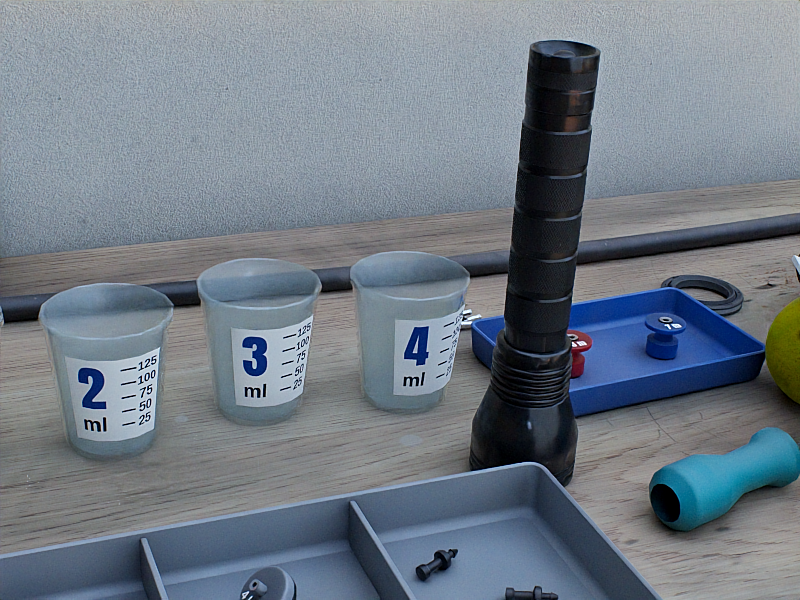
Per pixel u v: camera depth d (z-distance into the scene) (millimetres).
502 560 616
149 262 918
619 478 692
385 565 573
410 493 624
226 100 949
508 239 989
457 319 726
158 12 904
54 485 660
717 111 1116
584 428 738
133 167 944
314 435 716
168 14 907
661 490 664
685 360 814
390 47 979
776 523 660
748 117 1131
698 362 812
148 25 905
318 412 739
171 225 974
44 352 789
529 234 622
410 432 724
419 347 717
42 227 938
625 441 727
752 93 1122
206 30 922
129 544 577
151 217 966
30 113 900
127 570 582
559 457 665
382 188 1027
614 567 584
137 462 683
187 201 971
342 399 754
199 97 941
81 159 927
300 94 968
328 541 616
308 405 746
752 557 633
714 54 1091
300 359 714
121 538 575
